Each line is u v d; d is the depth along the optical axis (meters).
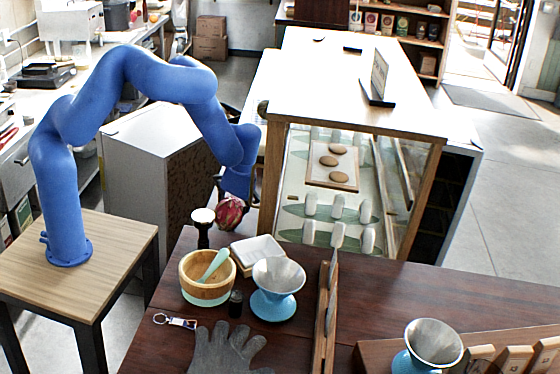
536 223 2.640
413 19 4.607
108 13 3.589
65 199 1.100
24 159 2.207
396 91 1.126
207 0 5.502
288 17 3.795
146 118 2.370
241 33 5.588
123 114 3.791
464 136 2.003
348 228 1.366
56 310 1.088
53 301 1.105
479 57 5.664
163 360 0.938
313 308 1.003
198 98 1.017
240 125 1.257
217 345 0.940
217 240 1.230
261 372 0.883
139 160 2.156
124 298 2.552
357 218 1.401
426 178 0.984
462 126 2.091
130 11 3.915
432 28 4.453
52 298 1.114
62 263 1.198
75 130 1.022
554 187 2.954
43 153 1.049
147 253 1.283
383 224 1.334
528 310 0.886
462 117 2.177
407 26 4.575
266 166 1.144
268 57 2.871
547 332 0.783
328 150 1.324
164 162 2.042
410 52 4.837
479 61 5.509
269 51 2.978
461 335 0.828
